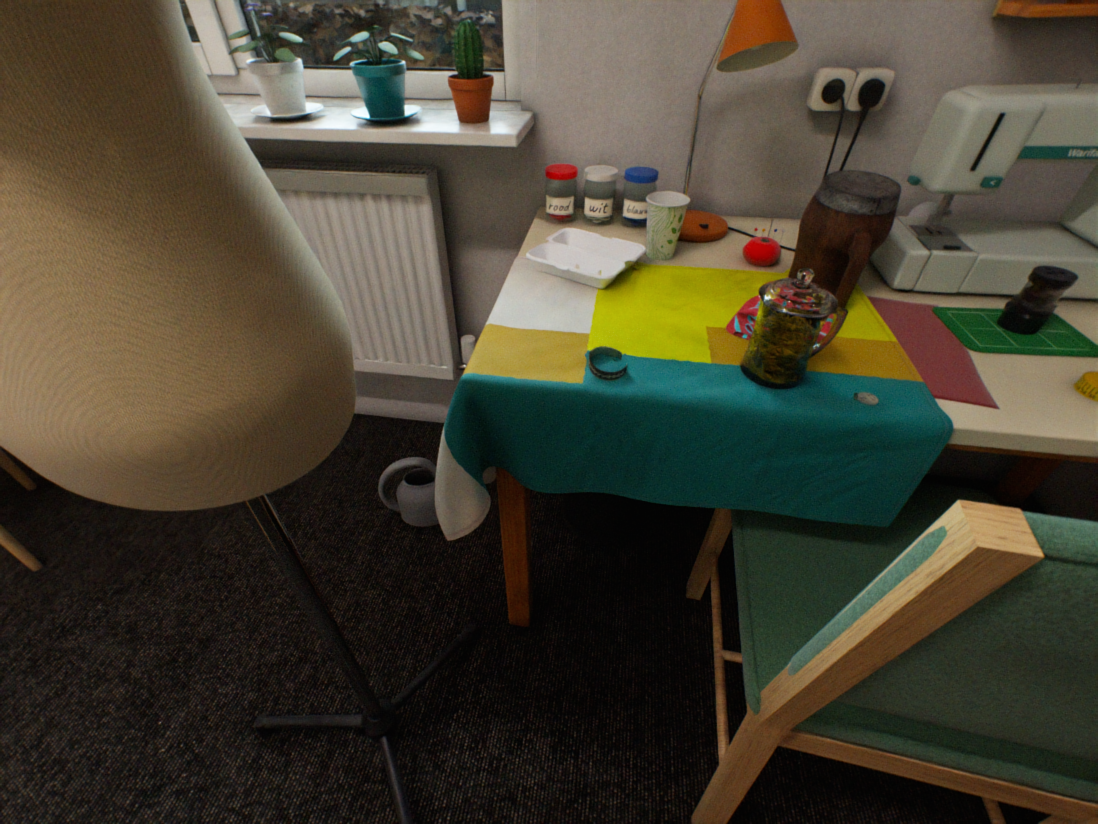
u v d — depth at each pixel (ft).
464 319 4.895
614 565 4.426
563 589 4.261
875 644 1.418
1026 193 3.491
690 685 3.674
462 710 3.570
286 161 4.068
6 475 5.311
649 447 2.403
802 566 2.581
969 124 2.480
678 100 3.468
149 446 0.987
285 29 3.378
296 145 4.097
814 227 2.699
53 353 0.892
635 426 2.345
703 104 3.459
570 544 4.594
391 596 4.231
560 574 4.368
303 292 1.108
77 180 0.803
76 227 0.821
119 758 3.392
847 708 2.110
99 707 3.627
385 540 4.650
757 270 3.177
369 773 3.297
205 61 4.056
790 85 3.315
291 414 1.092
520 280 3.098
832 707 2.116
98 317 0.874
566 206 3.693
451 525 2.752
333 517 4.851
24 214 0.800
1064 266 2.701
